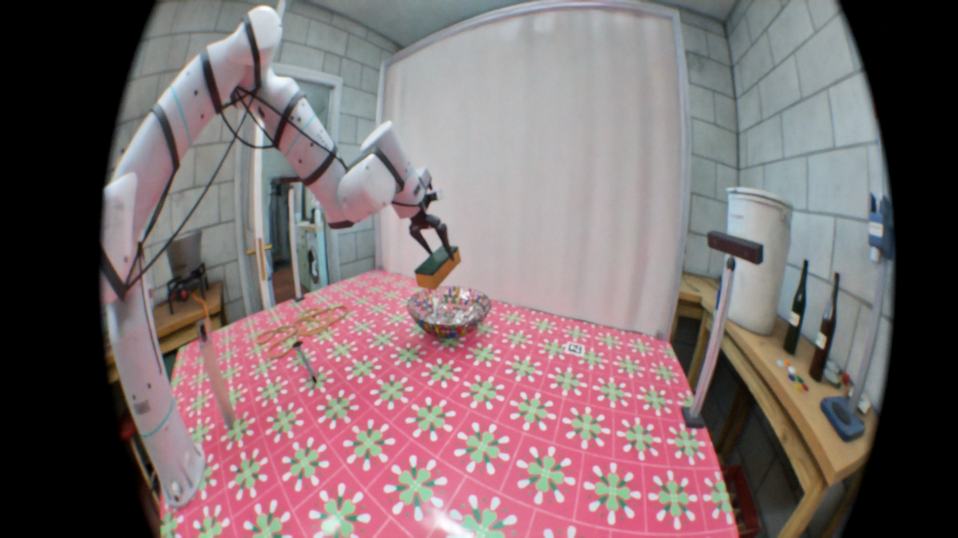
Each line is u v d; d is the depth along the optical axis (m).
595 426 0.433
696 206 1.222
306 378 0.450
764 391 0.306
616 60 0.673
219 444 0.164
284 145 0.315
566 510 0.280
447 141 1.039
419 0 1.413
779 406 0.225
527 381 0.576
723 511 0.172
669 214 0.690
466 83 0.953
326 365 0.518
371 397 0.463
